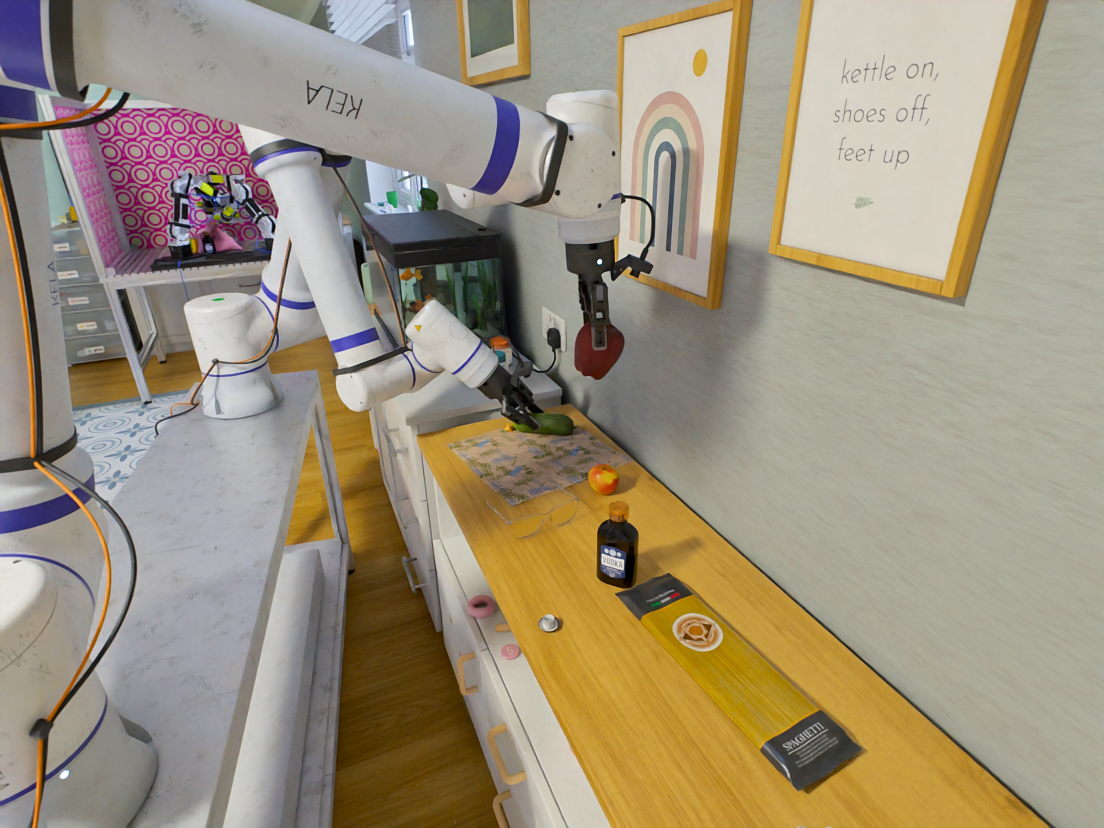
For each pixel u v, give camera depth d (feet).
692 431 3.725
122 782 2.131
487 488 4.032
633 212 3.785
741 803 2.152
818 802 2.150
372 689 5.588
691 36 3.005
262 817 3.773
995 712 2.247
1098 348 1.751
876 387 2.458
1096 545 1.847
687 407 3.727
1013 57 1.749
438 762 4.938
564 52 4.328
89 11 1.459
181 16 1.546
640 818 2.112
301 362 13.352
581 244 2.931
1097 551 1.847
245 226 13.244
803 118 2.481
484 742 4.596
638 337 4.111
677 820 2.104
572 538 3.531
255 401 5.136
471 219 7.127
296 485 4.410
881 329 2.388
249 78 1.656
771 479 3.142
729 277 3.153
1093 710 1.940
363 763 4.944
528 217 5.509
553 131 2.127
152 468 4.384
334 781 4.448
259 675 4.749
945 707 2.439
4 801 1.856
